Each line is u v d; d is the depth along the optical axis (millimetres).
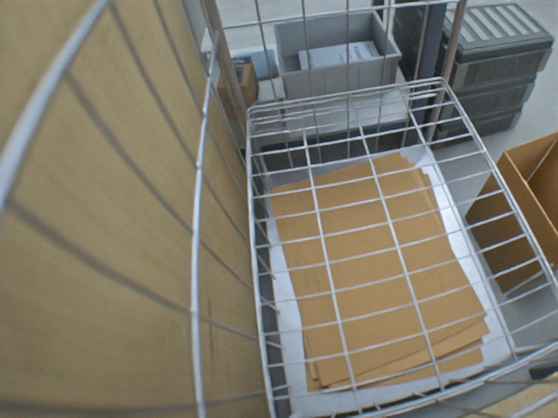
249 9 2056
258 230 1022
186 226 310
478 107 1158
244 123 812
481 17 1084
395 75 1162
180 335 334
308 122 1096
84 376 151
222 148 800
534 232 695
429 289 714
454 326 642
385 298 701
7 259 131
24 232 155
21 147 113
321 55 1259
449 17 1078
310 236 820
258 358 626
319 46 1344
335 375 566
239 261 721
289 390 560
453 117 1160
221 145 796
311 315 668
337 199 904
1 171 99
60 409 72
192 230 321
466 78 1023
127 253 285
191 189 528
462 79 1015
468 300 687
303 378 584
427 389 562
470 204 1095
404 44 1404
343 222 852
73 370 143
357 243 808
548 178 921
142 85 409
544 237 659
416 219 857
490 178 870
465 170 1202
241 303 640
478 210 957
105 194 275
